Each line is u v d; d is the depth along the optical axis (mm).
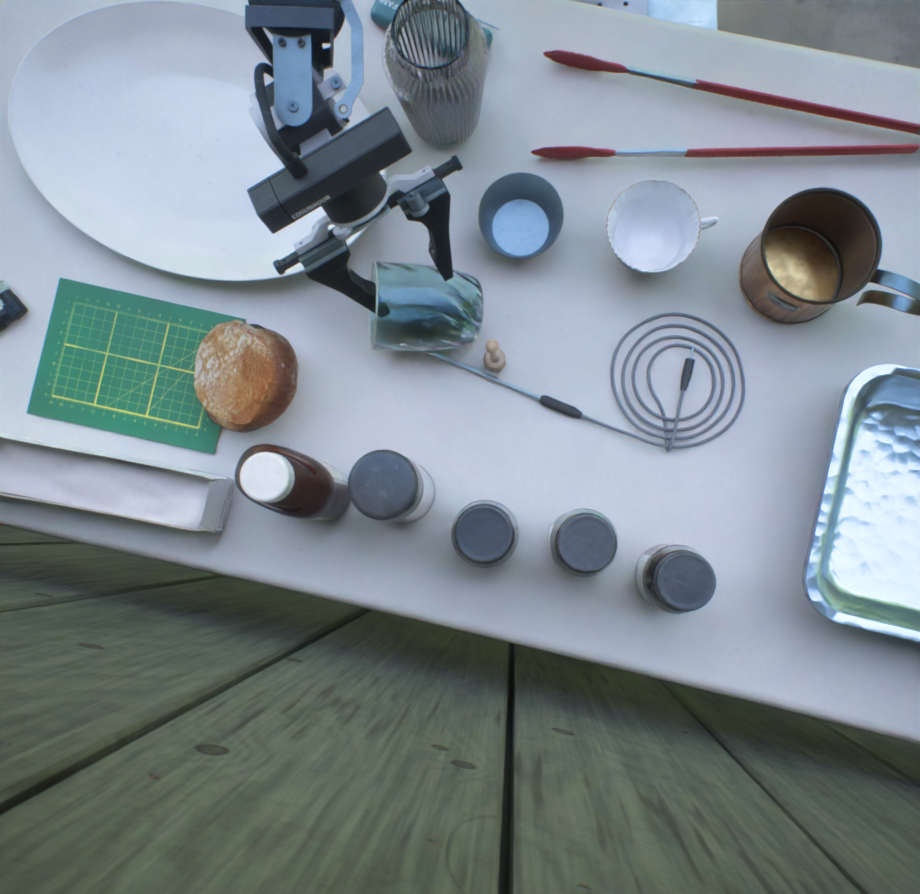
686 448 1116
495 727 908
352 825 553
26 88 1135
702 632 1105
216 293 1141
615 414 1121
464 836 579
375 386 1130
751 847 711
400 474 933
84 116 1147
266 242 1131
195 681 816
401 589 1118
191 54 1146
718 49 1139
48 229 1151
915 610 1082
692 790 846
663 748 1006
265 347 1055
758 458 1114
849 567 1089
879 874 728
